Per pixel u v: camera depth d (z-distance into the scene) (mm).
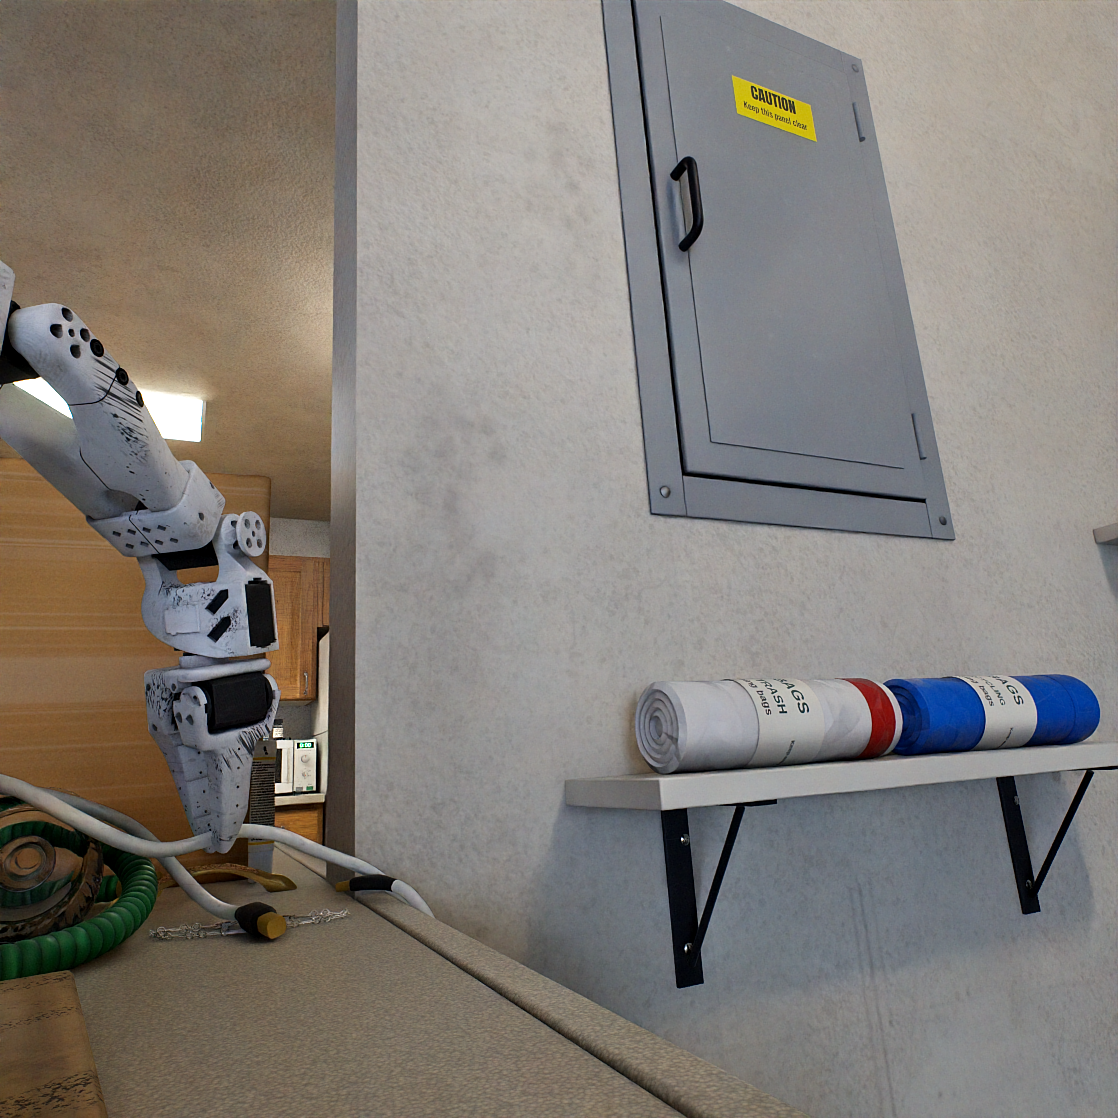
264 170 1926
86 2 1488
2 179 1903
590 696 596
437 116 676
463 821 532
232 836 408
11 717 575
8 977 303
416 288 623
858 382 803
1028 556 865
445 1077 192
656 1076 185
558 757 573
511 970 288
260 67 1647
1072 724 679
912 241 924
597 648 609
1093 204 1138
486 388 627
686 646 645
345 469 604
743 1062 573
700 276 746
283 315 2535
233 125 1789
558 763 571
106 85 1666
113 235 2119
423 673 546
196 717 380
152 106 1725
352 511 568
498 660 572
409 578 560
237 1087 194
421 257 632
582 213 717
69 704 591
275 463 3719
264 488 685
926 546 799
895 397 824
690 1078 183
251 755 407
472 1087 185
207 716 385
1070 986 728
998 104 1095
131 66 1626
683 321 724
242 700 399
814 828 652
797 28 936
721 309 746
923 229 940
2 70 1617
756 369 746
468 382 621
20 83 1649
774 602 696
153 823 591
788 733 543
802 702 557
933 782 546
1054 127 1148
